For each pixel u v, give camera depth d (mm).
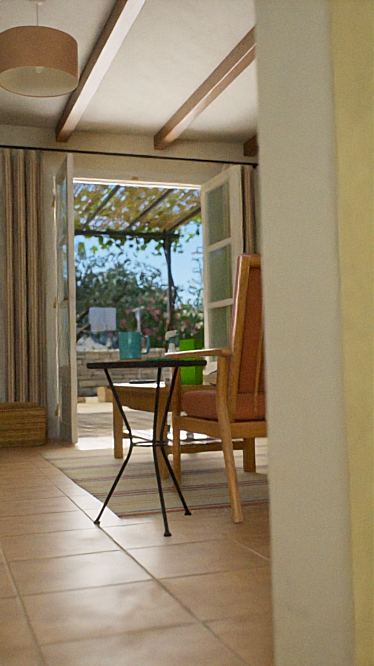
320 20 1016
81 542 2249
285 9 1117
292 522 1106
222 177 5948
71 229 5322
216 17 4167
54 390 5869
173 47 4541
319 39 1019
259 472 3611
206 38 4429
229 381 2604
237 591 1717
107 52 4336
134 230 10440
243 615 1551
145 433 4188
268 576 1834
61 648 1392
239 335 2553
